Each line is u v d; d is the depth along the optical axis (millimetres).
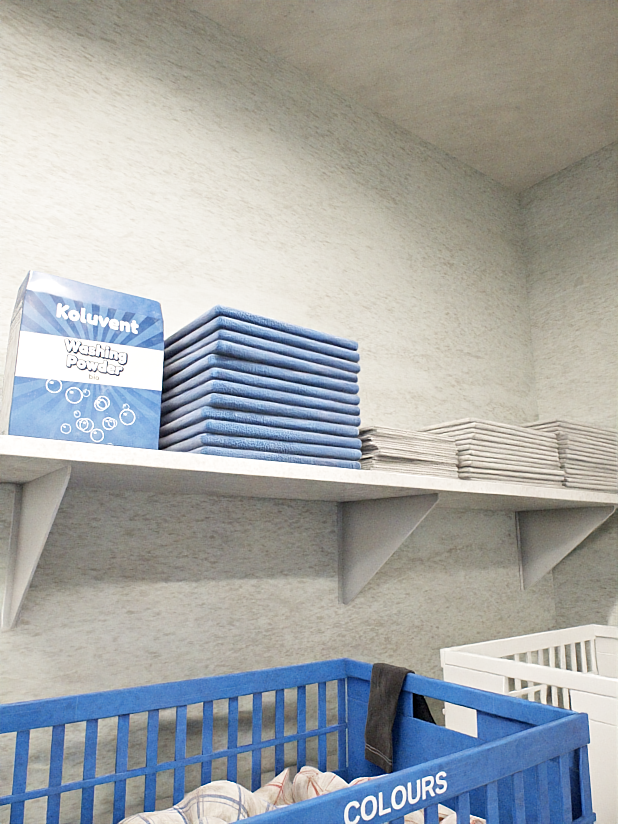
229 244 1136
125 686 875
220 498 1026
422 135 1568
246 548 1039
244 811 624
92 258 966
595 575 1474
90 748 673
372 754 812
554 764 617
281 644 1045
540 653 1136
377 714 813
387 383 1325
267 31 1243
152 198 1054
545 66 1331
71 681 832
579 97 1424
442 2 1172
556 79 1369
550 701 1385
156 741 719
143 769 703
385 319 1360
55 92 979
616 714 739
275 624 1045
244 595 1020
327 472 796
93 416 743
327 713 1075
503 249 1718
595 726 758
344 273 1308
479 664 917
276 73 1297
